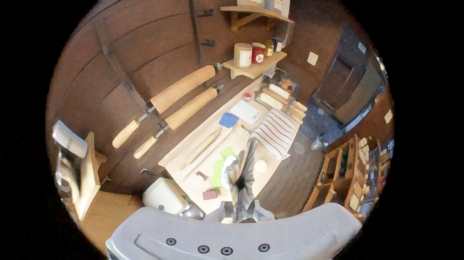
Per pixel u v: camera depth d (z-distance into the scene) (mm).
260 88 971
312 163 1362
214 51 440
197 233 51
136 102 315
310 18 400
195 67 430
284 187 1245
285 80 1212
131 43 175
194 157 665
